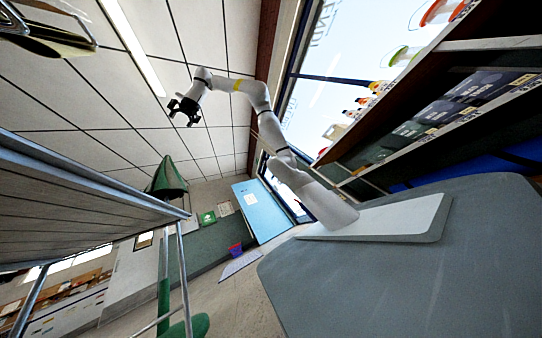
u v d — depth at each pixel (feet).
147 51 4.352
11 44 3.307
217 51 5.103
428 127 1.655
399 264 0.323
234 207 11.833
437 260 0.284
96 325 7.404
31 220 0.891
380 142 2.896
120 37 3.890
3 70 3.567
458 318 0.181
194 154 9.586
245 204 9.821
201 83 1.595
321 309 0.302
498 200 0.382
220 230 9.930
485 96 1.247
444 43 1.221
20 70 3.675
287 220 9.249
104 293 8.542
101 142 6.203
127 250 8.546
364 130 2.644
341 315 0.265
